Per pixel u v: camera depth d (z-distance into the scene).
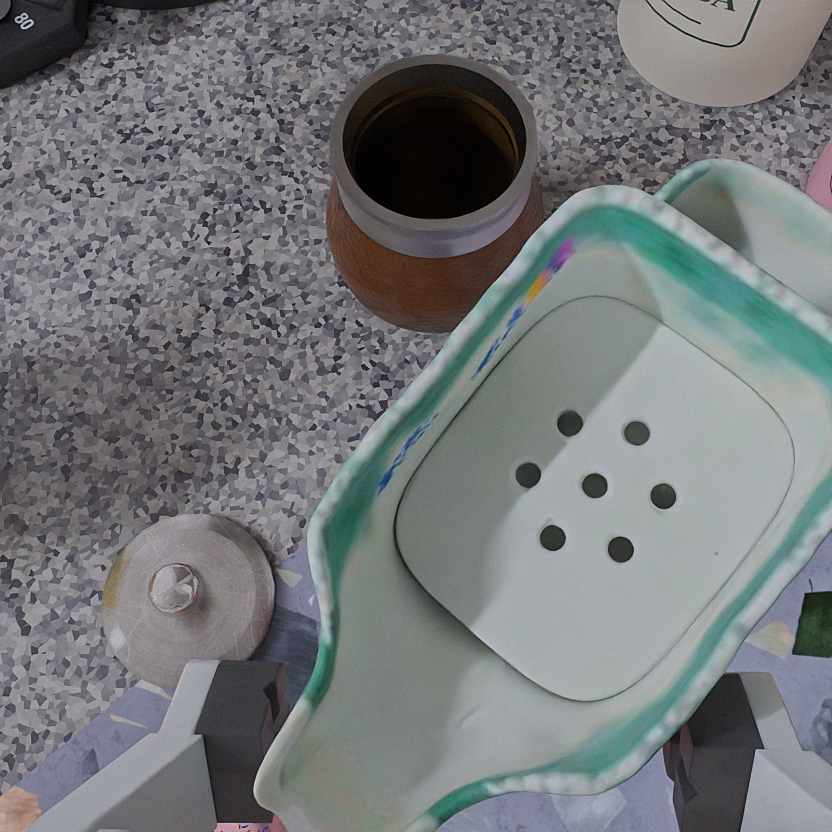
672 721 0.124
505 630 0.153
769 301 0.132
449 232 0.327
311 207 0.440
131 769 0.127
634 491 0.153
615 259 0.148
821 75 0.461
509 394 0.158
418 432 0.145
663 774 0.353
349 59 0.469
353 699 0.152
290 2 0.482
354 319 0.420
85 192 0.445
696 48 0.424
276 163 0.449
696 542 0.150
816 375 0.137
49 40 0.457
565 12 0.477
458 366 0.139
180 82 0.466
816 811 0.120
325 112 0.458
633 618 0.150
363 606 0.150
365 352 0.415
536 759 0.136
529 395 0.158
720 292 0.139
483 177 0.413
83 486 0.396
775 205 0.180
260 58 0.470
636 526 0.152
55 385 0.412
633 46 0.454
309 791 0.137
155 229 0.438
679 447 0.152
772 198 0.179
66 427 0.405
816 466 0.138
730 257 0.133
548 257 0.140
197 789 0.135
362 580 0.149
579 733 0.141
